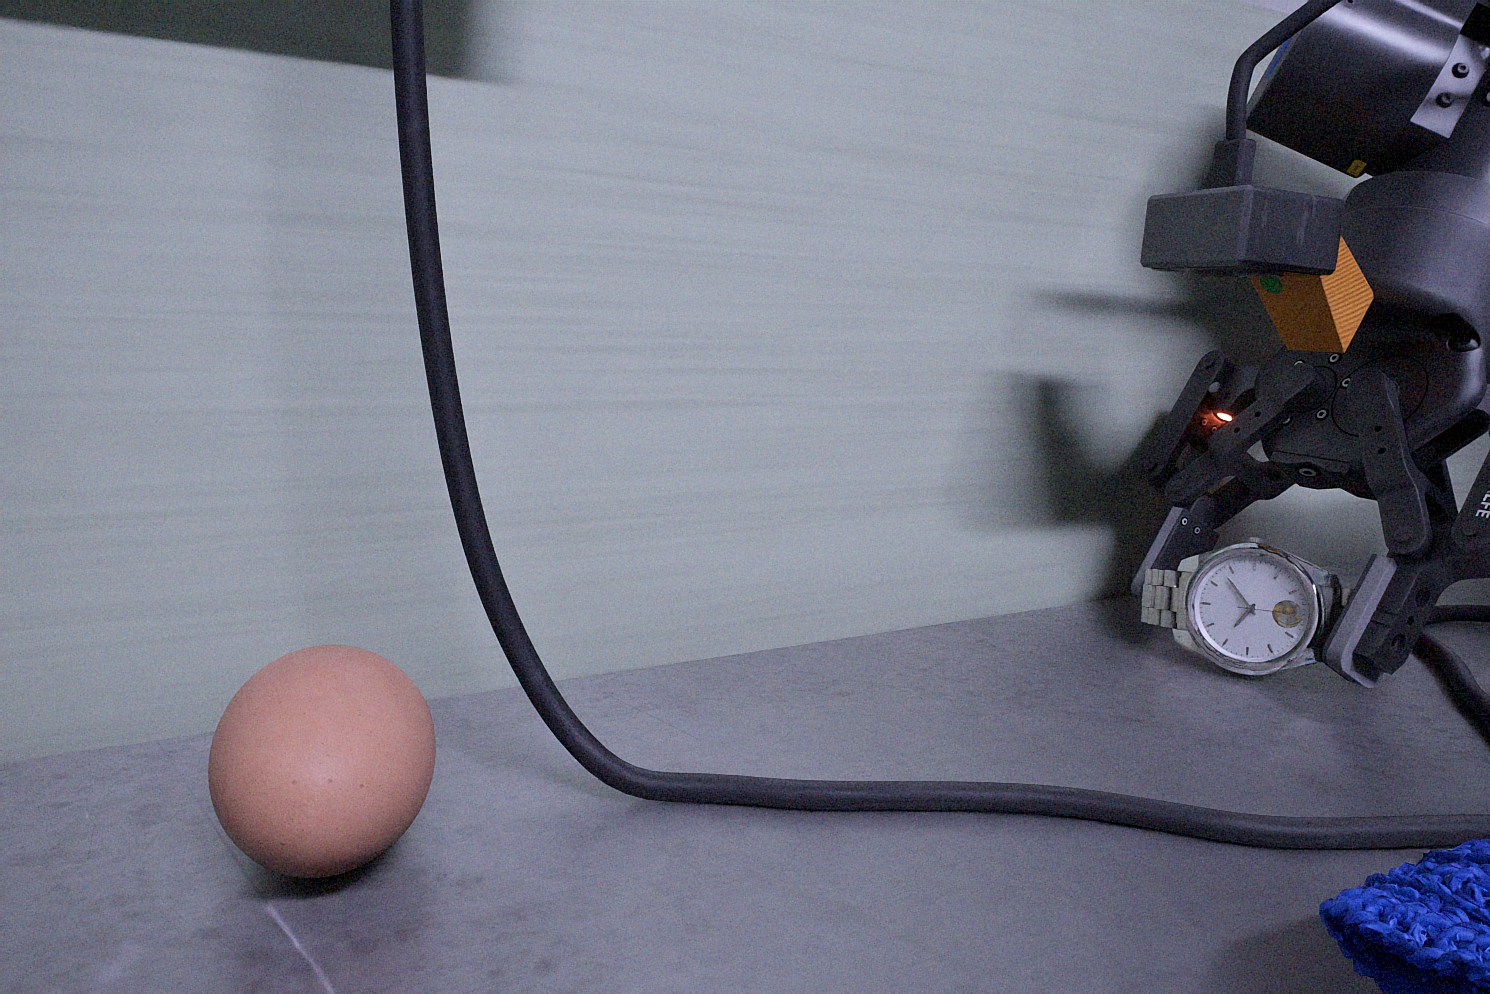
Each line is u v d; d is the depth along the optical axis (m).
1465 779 0.276
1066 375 0.430
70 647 0.271
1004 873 0.223
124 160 0.261
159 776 0.258
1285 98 0.378
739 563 0.367
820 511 0.380
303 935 0.194
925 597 0.411
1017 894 0.215
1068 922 0.205
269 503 0.290
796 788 0.247
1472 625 0.427
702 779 0.250
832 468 0.380
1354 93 0.368
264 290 0.281
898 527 0.399
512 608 0.248
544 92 0.310
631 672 0.344
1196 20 0.436
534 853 0.226
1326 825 0.235
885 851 0.231
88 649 0.274
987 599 0.427
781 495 0.371
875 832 0.239
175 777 0.258
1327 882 0.222
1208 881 0.222
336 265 0.289
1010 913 0.208
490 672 0.328
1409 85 0.361
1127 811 0.243
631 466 0.341
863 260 0.373
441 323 0.236
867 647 0.377
